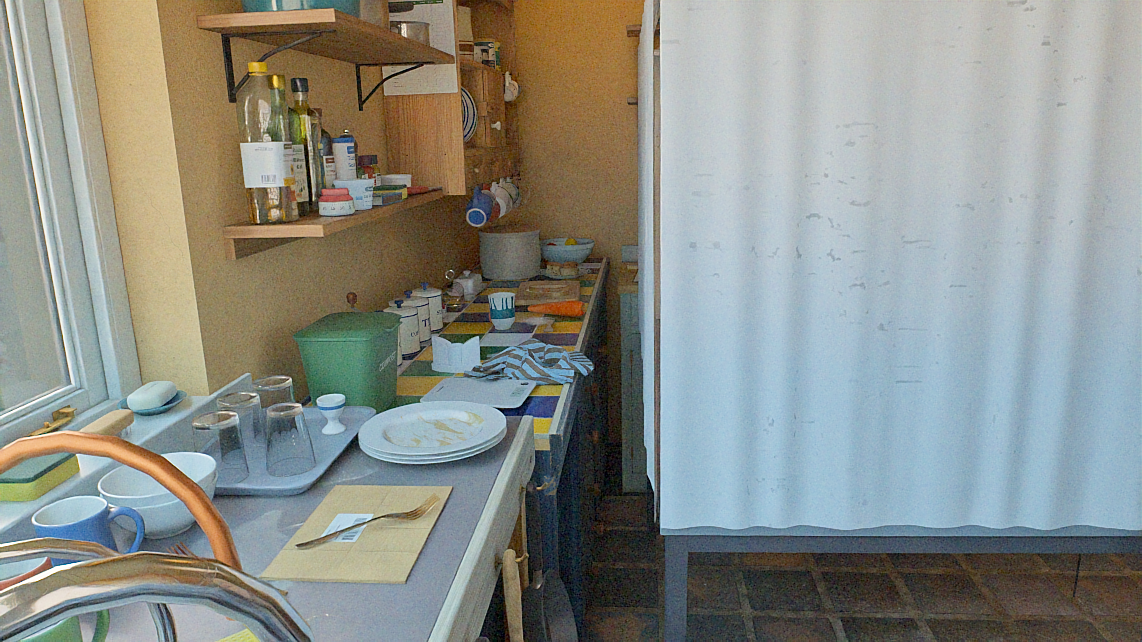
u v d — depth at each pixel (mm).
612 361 3677
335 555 971
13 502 958
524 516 1483
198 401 1322
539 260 3123
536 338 2188
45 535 872
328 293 1878
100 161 1253
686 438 1273
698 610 2436
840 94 1136
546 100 3423
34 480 960
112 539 926
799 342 1231
